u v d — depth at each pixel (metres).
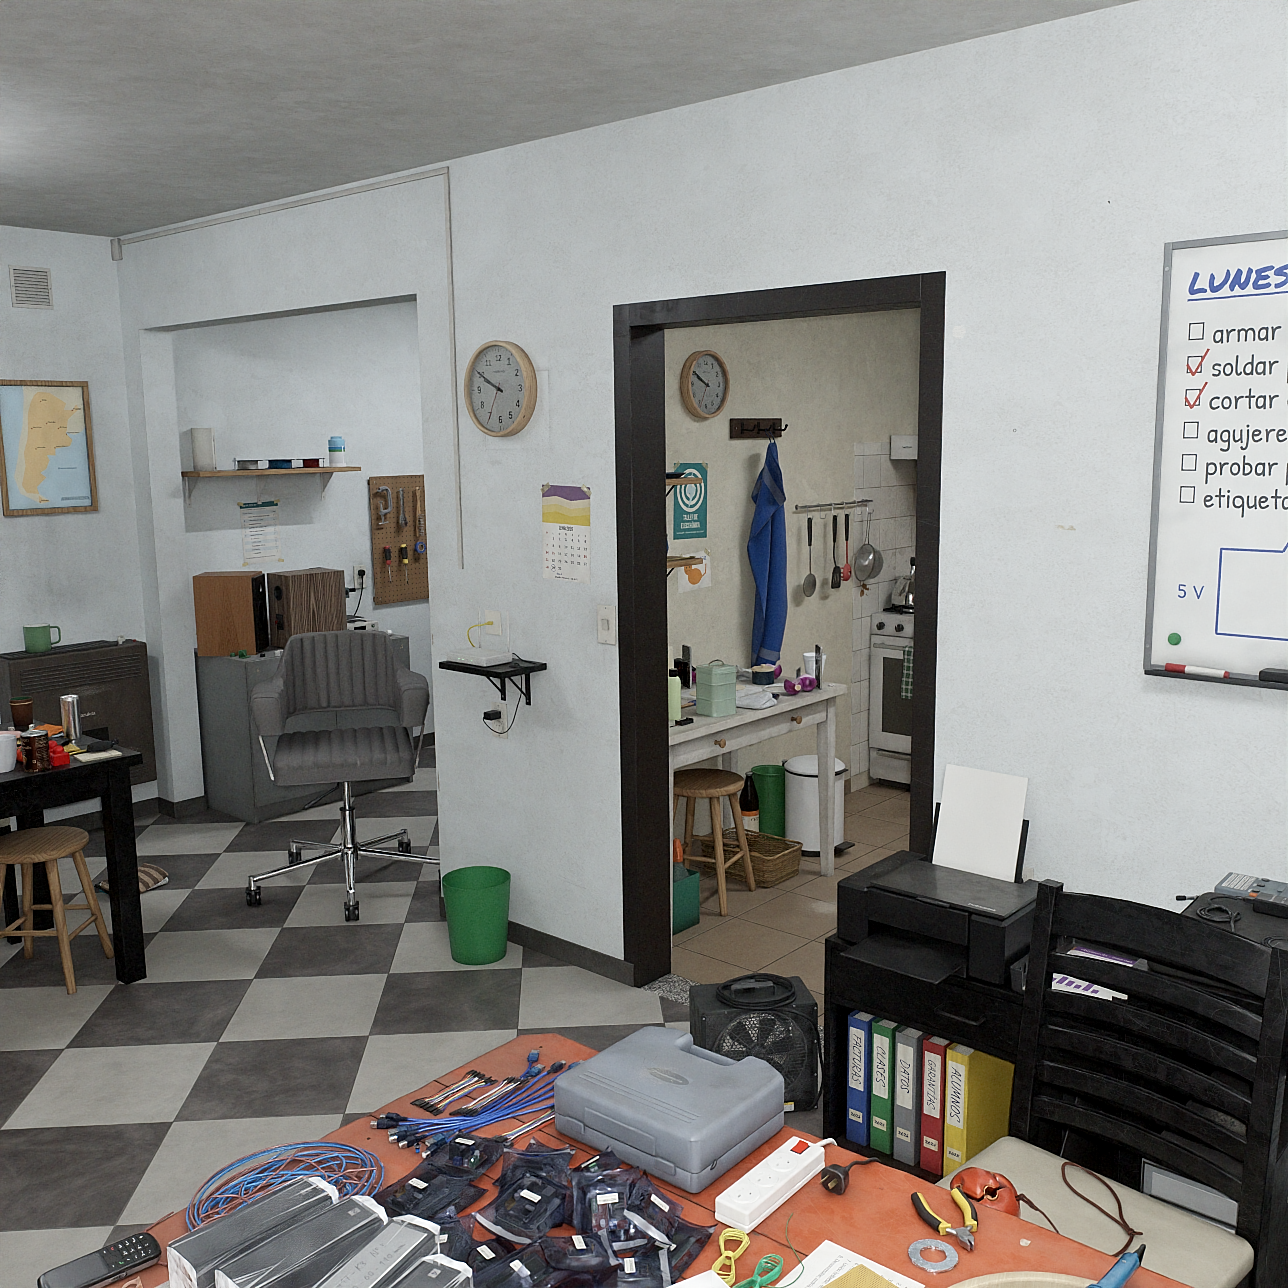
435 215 4.149
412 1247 1.384
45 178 4.270
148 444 5.584
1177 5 2.589
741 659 5.341
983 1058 2.901
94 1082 3.453
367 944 4.366
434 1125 1.835
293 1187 1.493
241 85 3.178
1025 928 2.769
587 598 3.919
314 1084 3.426
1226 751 2.718
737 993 3.263
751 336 5.179
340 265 4.513
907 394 6.156
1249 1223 1.997
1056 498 2.893
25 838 4.095
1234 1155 2.019
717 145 3.380
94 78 3.099
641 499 3.773
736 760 5.225
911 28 2.799
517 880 4.313
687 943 4.337
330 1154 1.739
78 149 3.852
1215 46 2.553
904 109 3.014
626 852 3.946
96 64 2.984
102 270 5.507
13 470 5.300
